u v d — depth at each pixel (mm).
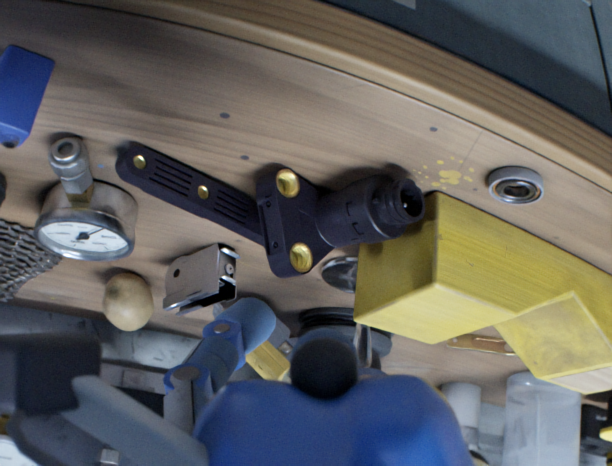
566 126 297
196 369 247
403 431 161
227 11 237
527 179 315
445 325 409
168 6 230
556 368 467
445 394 789
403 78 264
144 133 334
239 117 312
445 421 167
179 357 735
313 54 255
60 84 288
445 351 667
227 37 249
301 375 176
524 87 331
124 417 158
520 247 380
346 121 305
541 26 344
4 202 427
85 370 155
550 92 336
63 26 242
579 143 299
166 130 330
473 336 600
